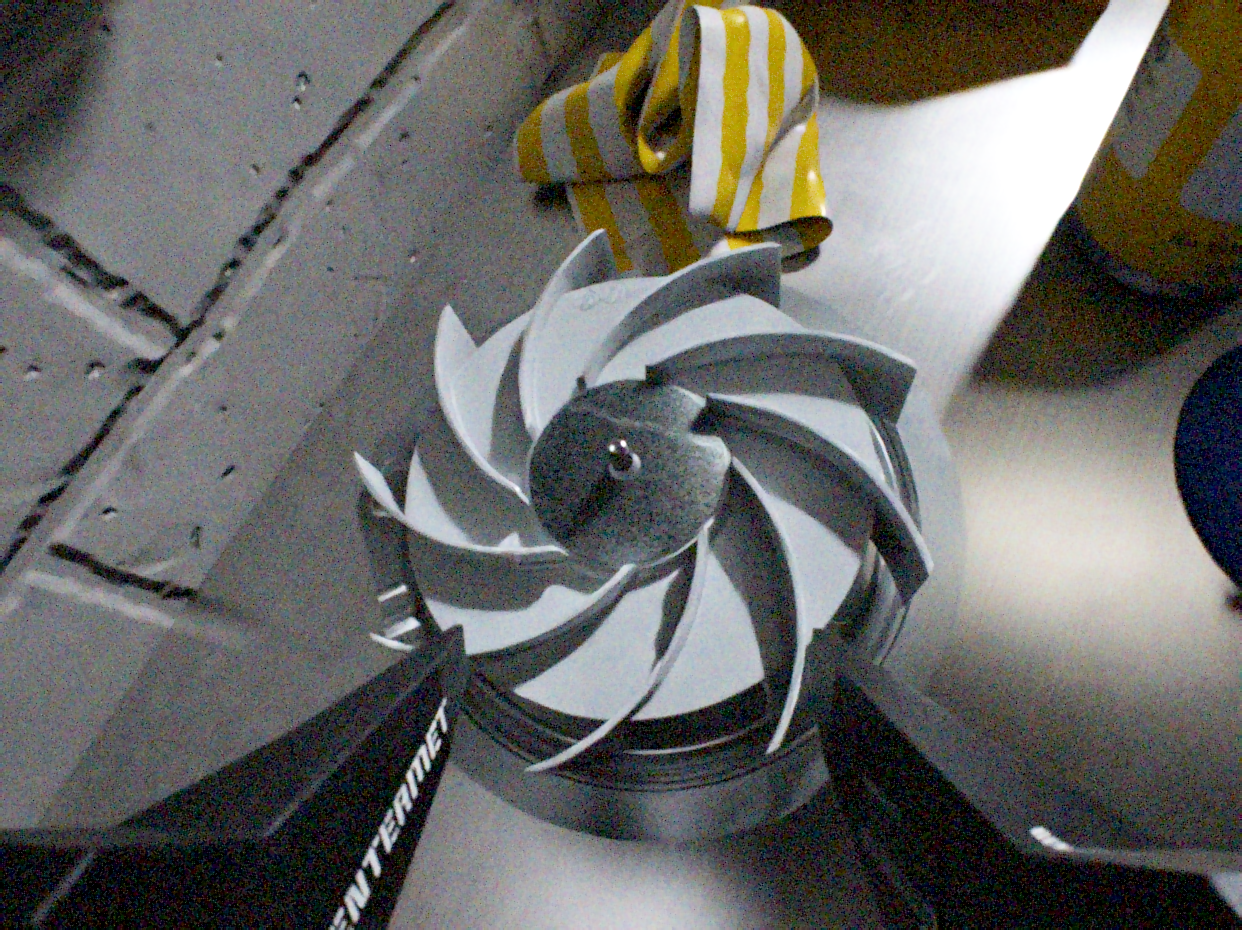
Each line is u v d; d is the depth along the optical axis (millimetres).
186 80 211
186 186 224
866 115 311
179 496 266
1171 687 202
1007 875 67
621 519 173
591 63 362
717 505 170
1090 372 244
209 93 219
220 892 62
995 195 281
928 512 189
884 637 181
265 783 76
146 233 219
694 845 212
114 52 191
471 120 326
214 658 270
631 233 305
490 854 222
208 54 214
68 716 259
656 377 188
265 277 263
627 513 173
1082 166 278
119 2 188
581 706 160
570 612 161
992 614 220
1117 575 217
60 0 176
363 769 86
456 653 118
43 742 253
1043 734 204
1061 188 276
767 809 169
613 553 170
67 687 254
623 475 176
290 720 254
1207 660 202
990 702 210
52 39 178
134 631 271
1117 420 236
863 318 271
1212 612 207
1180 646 205
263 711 257
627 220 311
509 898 216
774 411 171
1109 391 240
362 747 86
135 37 194
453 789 232
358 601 267
